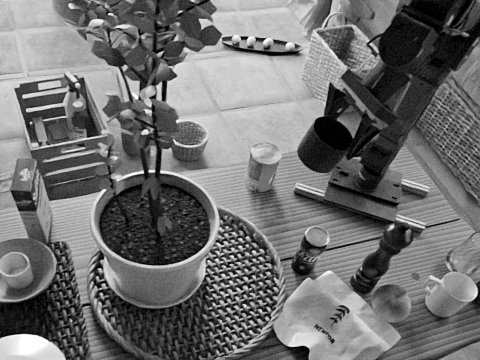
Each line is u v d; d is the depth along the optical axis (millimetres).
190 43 384
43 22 2427
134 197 889
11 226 1058
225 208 1148
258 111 2206
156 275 818
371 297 1048
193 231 859
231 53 2440
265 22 2636
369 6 2211
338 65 2063
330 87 789
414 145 2183
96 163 1896
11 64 2217
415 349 988
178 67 2331
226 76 2328
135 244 828
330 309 977
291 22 2663
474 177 1973
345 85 766
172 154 1996
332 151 802
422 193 1230
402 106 984
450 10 660
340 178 1191
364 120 745
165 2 378
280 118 2194
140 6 453
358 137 775
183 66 2339
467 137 1956
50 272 943
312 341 939
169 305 933
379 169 1081
